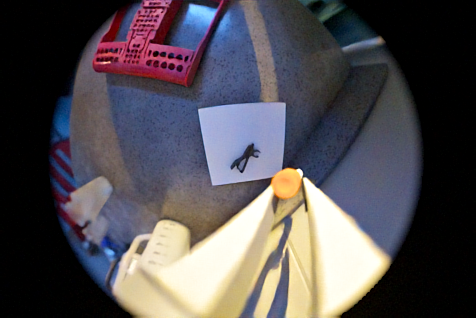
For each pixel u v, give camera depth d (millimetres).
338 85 168
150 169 198
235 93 165
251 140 156
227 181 178
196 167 207
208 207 251
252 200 256
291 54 143
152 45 95
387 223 57
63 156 347
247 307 119
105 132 154
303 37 129
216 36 124
